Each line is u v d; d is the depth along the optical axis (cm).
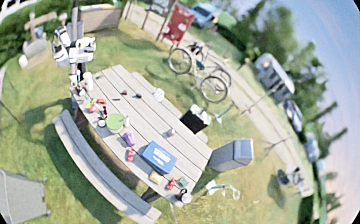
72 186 83.5
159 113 120.6
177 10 277.8
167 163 86.4
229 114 313.6
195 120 140.3
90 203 84.3
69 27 59.4
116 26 322.9
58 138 102.0
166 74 281.9
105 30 282.3
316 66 1224.3
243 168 229.2
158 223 107.6
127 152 85.1
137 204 84.9
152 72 261.3
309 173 634.5
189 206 139.3
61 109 122.9
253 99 495.5
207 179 178.7
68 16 160.4
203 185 168.9
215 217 139.0
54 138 96.3
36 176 53.5
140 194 123.0
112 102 101.5
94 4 204.1
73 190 81.7
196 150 117.1
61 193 68.6
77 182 90.6
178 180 89.4
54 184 68.3
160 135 107.5
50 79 127.0
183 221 121.0
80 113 98.8
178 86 277.6
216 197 164.1
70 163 98.1
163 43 379.1
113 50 246.4
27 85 86.7
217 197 164.8
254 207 174.9
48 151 82.0
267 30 942.6
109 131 86.6
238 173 214.0
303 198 271.0
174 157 91.9
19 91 69.9
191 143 118.1
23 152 51.1
